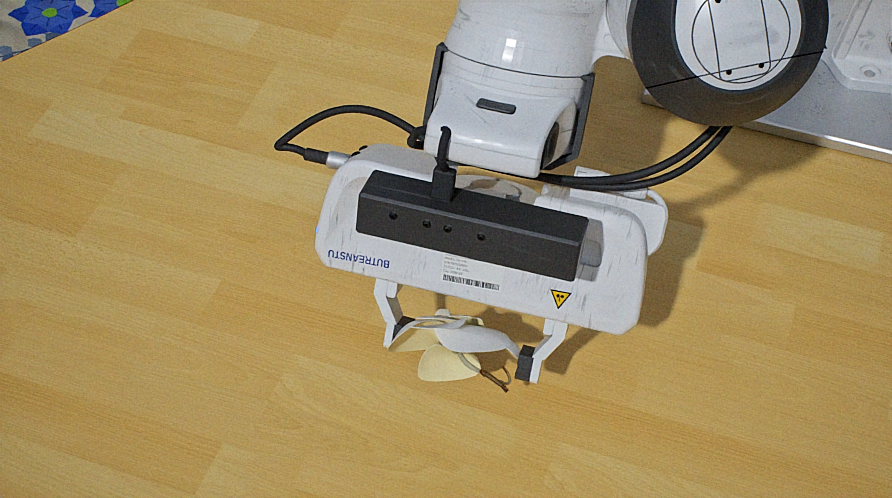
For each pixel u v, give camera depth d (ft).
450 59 2.536
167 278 3.183
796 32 2.194
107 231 3.277
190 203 3.342
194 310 3.122
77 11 3.812
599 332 3.097
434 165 2.680
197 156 3.449
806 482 2.844
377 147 2.741
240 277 3.188
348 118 3.548
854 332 3.107
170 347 3.051
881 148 3.444
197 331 3.082
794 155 3.482
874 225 3.326
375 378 3.003
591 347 3.068
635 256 2.601
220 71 3.662
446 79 2.508
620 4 2.390
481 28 2.479
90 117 3.537
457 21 2.539
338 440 2.895
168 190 3.369
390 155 2.694
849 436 2.921
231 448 2.878
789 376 3.023
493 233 2.412
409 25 3.799
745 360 3.050
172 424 2.916
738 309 3.147
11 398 2.954
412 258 2.693
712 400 2.977
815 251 3.268
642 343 3.078
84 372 3.003
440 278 2.691
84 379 2.990
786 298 3.170
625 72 3.683
